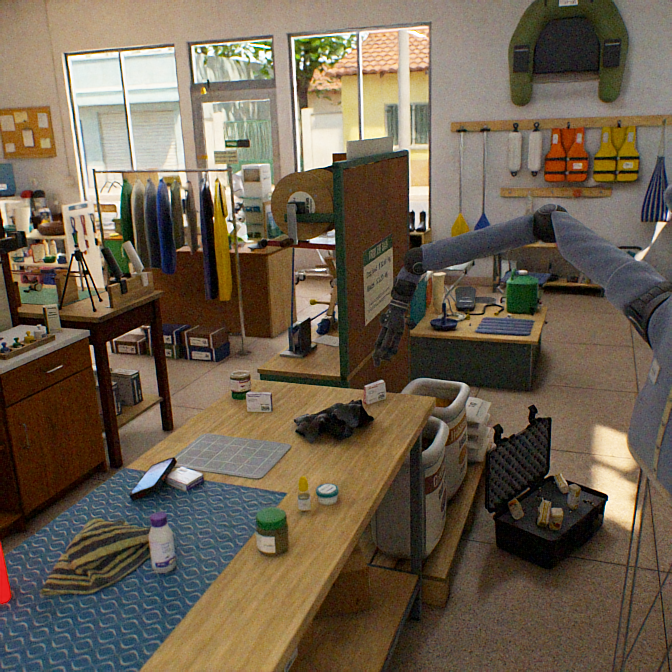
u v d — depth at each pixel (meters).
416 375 4.962
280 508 1.579
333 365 2.807
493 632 2.526
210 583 1.462
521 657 2.405
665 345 1.544
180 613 1.375
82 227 7.380
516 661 2.388
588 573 2.829
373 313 2.936
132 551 1.563
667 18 6.415
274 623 1.340
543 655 2.410
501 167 7.276
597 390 4.685
